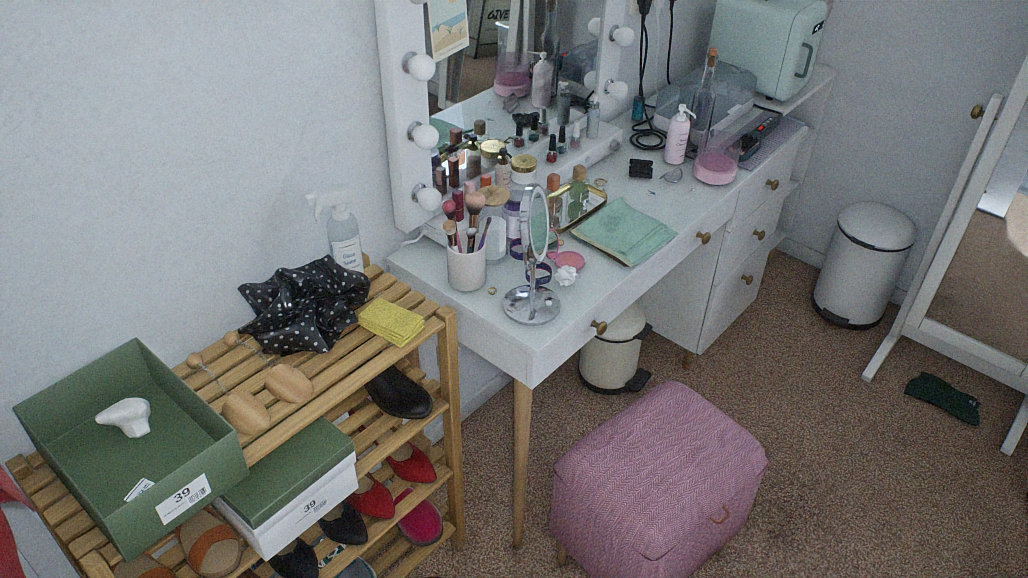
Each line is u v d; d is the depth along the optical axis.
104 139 1.130
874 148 2.560
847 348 2.595
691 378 2.481
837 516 2.099
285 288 1.403
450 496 1.869
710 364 2.530
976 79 2.246
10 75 0.992
